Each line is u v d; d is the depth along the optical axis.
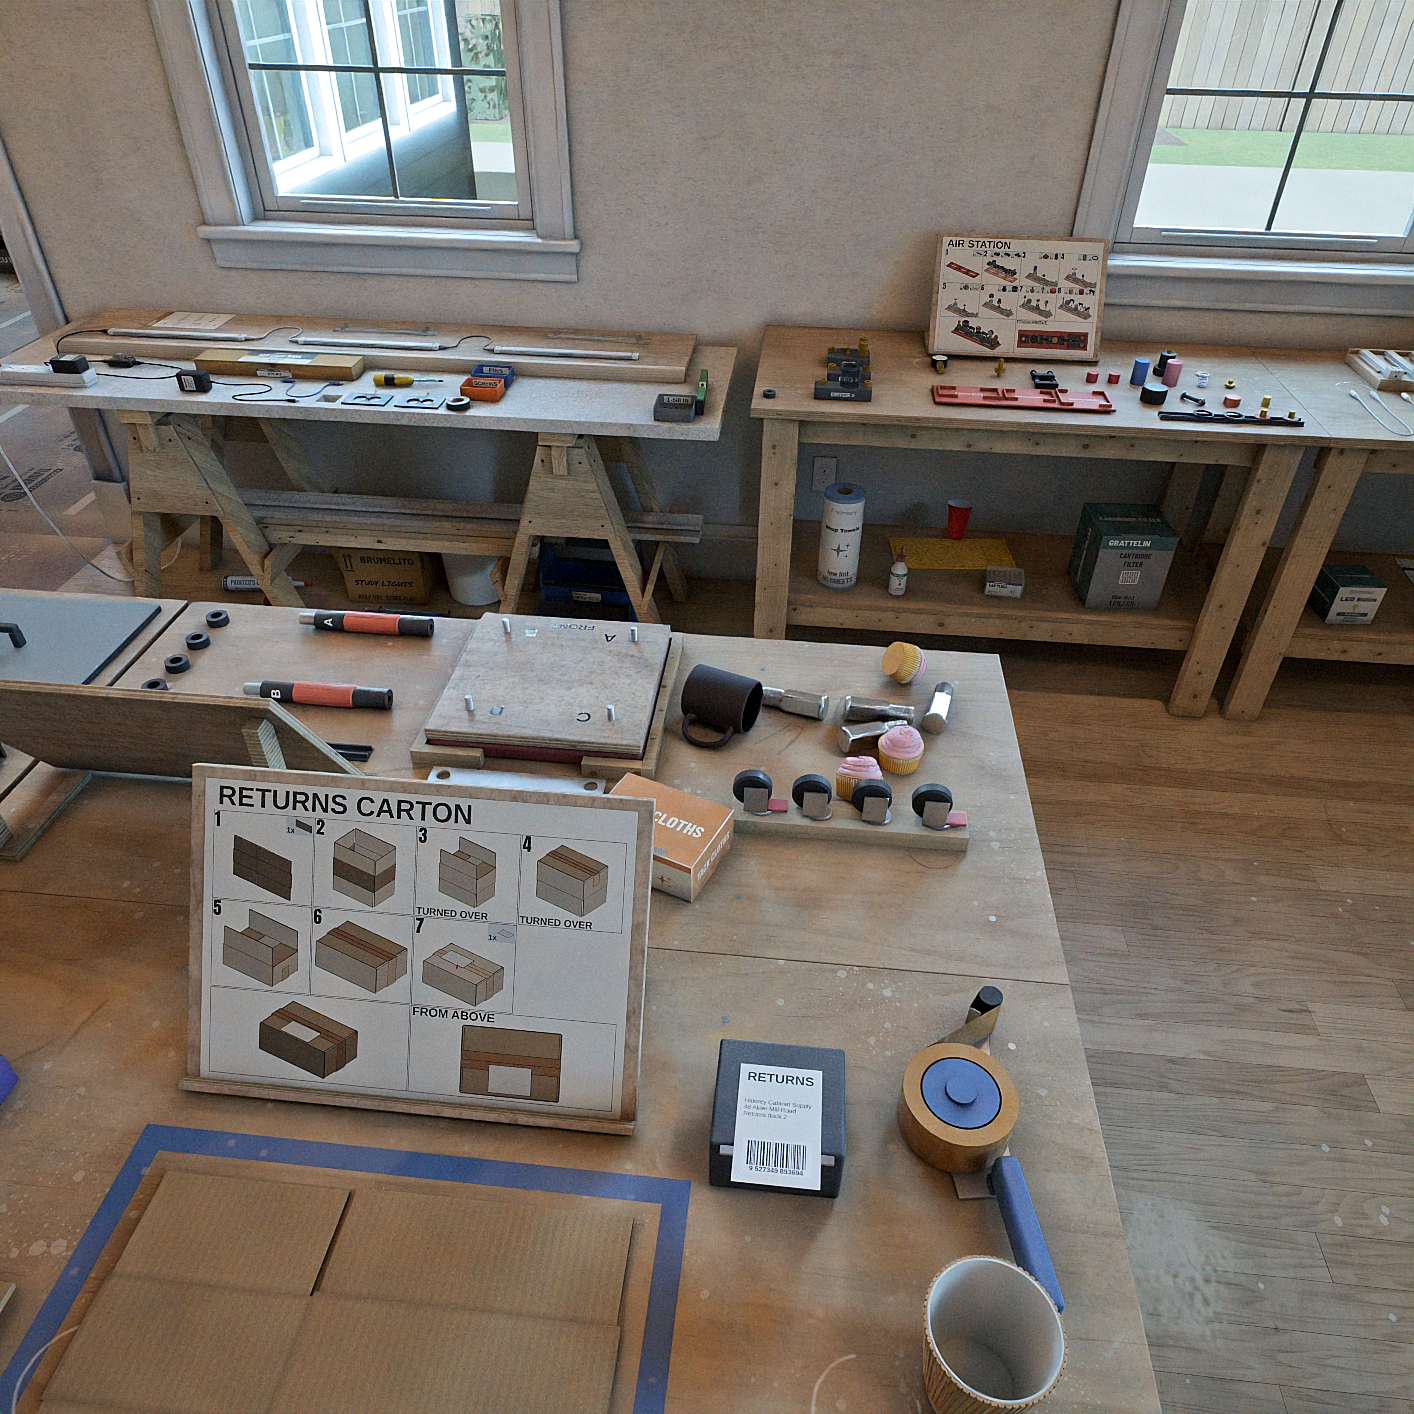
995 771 1.423
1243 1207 1.812
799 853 1.293
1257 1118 1.949
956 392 2.544
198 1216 0.915
